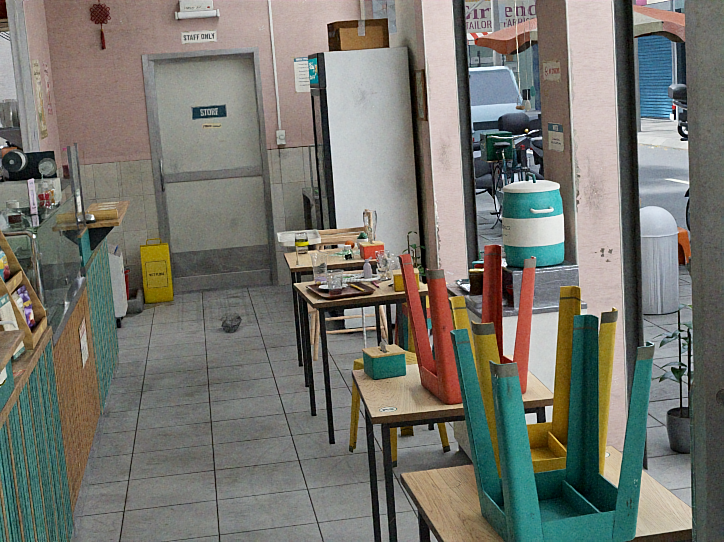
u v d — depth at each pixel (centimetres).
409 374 407.1
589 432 278.3
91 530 474.4
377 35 772.3
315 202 896.7
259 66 980.8
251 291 994.3
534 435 315.3
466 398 267.5
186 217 1004.0
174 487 518.9
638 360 242.8
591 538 250.9
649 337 731.6
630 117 477.5
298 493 500.4
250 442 576.3
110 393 682.1
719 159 160.8
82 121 966.2
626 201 482.9
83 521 485.2
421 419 361.8
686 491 470.3
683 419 510.0
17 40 823.6
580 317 276.9
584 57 465.0
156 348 801.3
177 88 985.8
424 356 391.9
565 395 315.5
